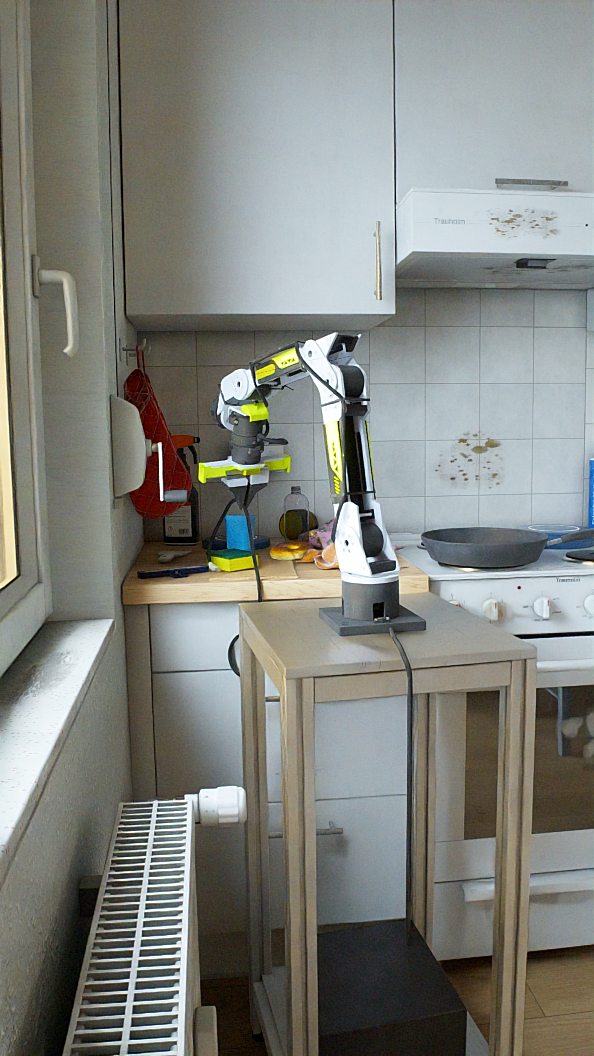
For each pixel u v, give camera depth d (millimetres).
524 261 1847
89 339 1436
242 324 2039
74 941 965
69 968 924
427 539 1801
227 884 1739
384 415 2237
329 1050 1313
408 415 2244
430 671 1190
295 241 1842
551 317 2256
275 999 1541
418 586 1666
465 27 1826
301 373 1506
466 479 2282
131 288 1815
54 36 1369
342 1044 1317
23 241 1309
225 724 1697
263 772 1563
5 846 679
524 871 1262
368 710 1727
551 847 1791
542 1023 1664
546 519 2322
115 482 1523
